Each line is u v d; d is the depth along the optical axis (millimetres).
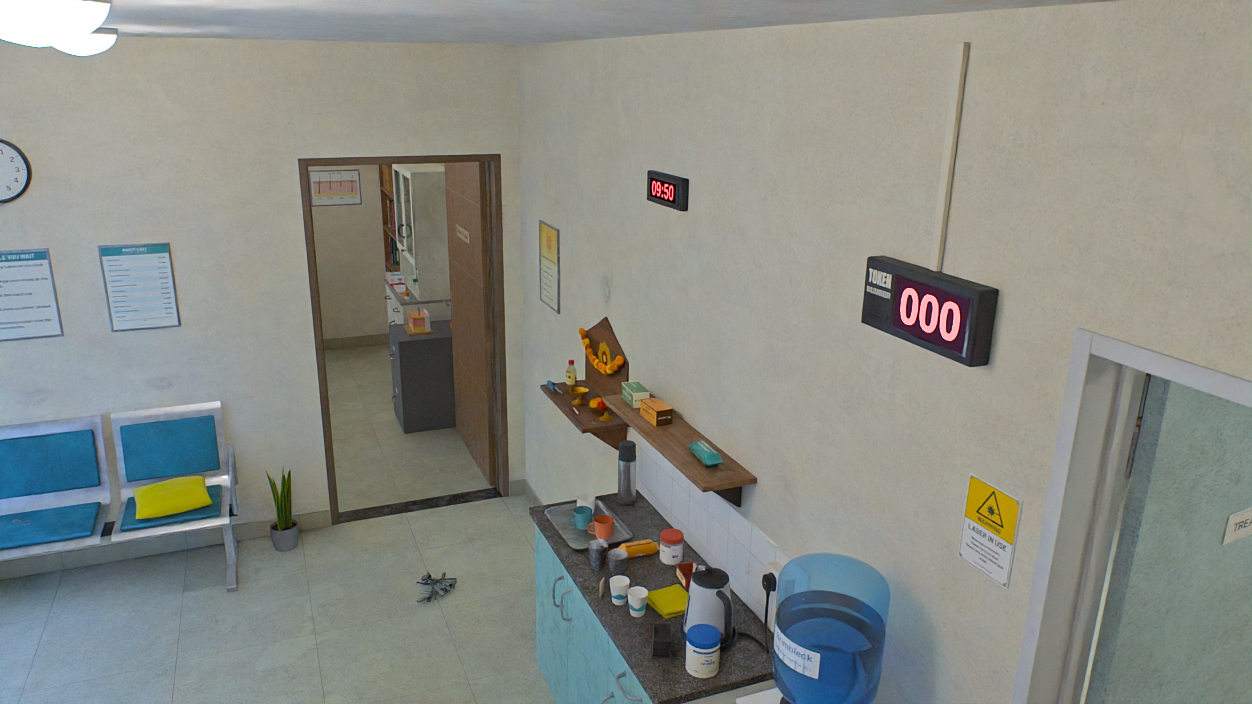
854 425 2395
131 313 4560
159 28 3231
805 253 2527
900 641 2306
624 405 3521
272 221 4691
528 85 4783
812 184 2461
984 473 1970
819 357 2515
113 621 4346
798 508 2699
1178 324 1517
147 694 3846
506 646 4192
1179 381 1517
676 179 3169
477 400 5858
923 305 2014
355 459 6169
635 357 3776
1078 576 1856
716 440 3157
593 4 1786
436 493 5690
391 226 8276
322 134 4661
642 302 3647
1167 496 1829
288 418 5014
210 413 4801
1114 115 1588
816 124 2416
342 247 8358
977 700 2064
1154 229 1539
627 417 3400
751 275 2817
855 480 2416
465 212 5622
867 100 2209
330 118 4654
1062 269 1724
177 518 4419
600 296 4092
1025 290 1813
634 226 3644
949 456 2068
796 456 2679
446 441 6484
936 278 1970
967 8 1777
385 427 6723
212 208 4567
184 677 3955
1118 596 1875
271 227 4697
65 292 4428
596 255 4086
